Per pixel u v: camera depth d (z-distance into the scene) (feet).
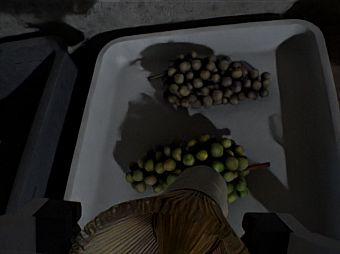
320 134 1.096
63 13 1.539
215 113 1.273
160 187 1.117
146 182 1.128
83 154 1.231
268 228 0.264
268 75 1.210
